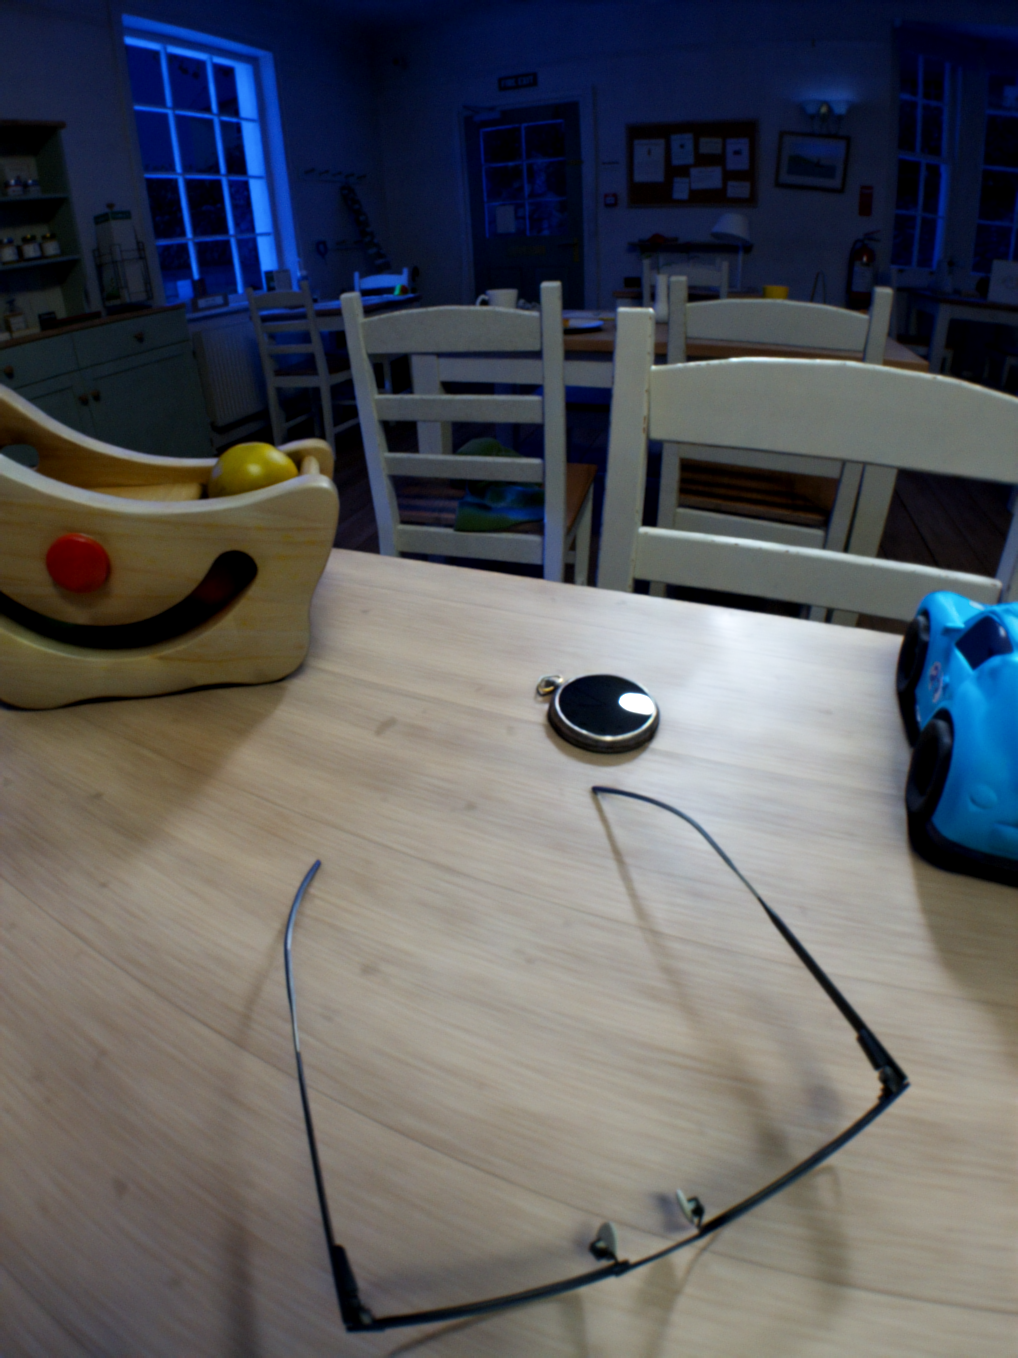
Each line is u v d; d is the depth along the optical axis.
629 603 0.356
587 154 3.902
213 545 0.277
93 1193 0.116
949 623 0.222
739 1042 0.141
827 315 0.867
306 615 0.301
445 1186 0.119
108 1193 0.117
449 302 4.934
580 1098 0.136
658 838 0.211
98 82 2.385
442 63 4.014
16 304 2.330
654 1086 0.135
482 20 3.717
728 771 0.235
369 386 1.079
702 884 0.191
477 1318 0.091
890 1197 0.095
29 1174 0.118
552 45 3.636
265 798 0.248
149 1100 0.141
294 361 3.922
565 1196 0.114
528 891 0.199
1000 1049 0.117
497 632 0.343
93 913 0.199
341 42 3.836
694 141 3.551
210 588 0.301
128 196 2.706
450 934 0.187
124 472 0.323
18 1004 0.165
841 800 0.211
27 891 0.206
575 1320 0.088
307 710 0.297
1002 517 1.954
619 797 0.231
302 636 0.306
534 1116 0.133
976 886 0.164
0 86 2.003
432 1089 0.143
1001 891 0.160
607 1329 0.085
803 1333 0.075
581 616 0.349
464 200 4.461
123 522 0.266
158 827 0.236
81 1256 0.101
